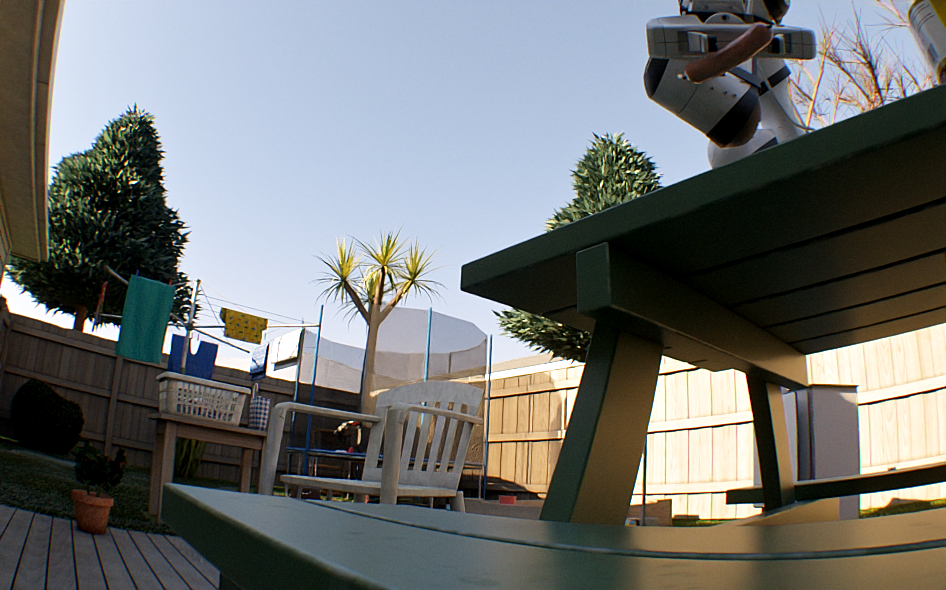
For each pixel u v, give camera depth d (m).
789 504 0.840
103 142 8.012
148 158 8.285
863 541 0.160
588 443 0.500
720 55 0.485
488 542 0.266
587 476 0.485
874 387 3.658
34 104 2.866
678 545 0.233
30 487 2.487
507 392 7.173
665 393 5.410
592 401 0.531
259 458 3.037
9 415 5.710
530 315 7.317
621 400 0.543
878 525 0.191
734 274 0.571
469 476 7.367
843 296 0.612
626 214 0.503
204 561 1.862
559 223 8.610
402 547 0.230
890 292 0.584
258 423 3.142
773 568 0.146
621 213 0.508
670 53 0.530
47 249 5.596
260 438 3.047
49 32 2.284
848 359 3.926
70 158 7.675
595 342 0.582
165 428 2.717
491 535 0.302
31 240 5.176
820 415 2.272
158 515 2.541
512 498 4.667
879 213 0.401
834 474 2.190
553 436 6.371
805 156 0.365
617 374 0.548
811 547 0.173
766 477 0.845
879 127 0.313
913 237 0.433
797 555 0.167
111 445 6.604
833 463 2.208
